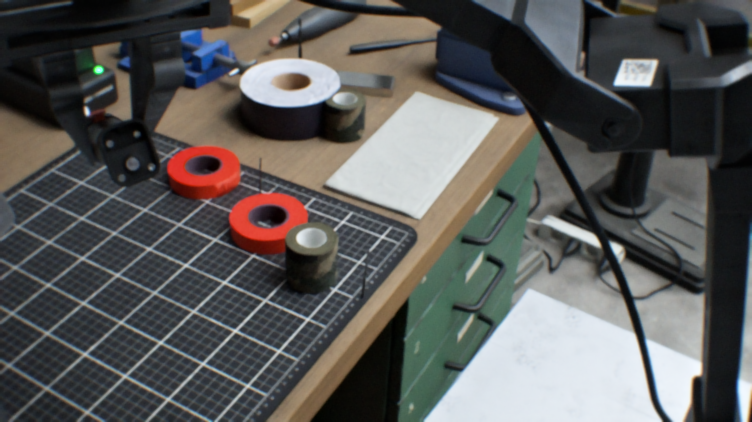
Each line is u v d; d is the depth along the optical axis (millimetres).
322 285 845
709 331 486
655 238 2292
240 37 1318
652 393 492
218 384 747
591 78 403
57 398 723
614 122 392
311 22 1294
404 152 1061
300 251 821
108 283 846
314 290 845
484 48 418
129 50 534
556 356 833
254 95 1069
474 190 1011
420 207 975
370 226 940
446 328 1241
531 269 2222
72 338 782
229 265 877
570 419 769
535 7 416
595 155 2740
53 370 748
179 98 1157
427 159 1051
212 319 812
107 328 795
